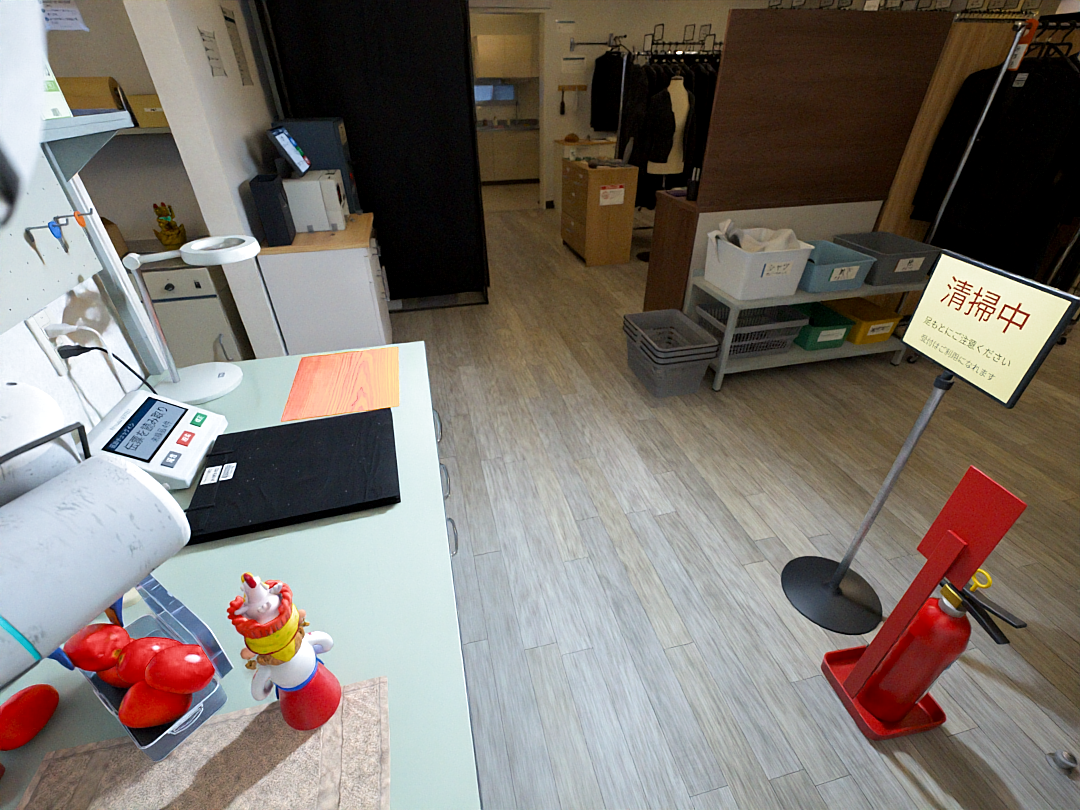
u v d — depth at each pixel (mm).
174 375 1202
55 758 556
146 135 2418
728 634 1552
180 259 2327
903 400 2657
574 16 5602
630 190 4314
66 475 361
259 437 1017
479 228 3541
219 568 776
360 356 1367
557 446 2358
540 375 2927
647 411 2597
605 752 1284
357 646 666
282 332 2511
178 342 2420
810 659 1483
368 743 565
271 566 778
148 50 1788
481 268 3707
